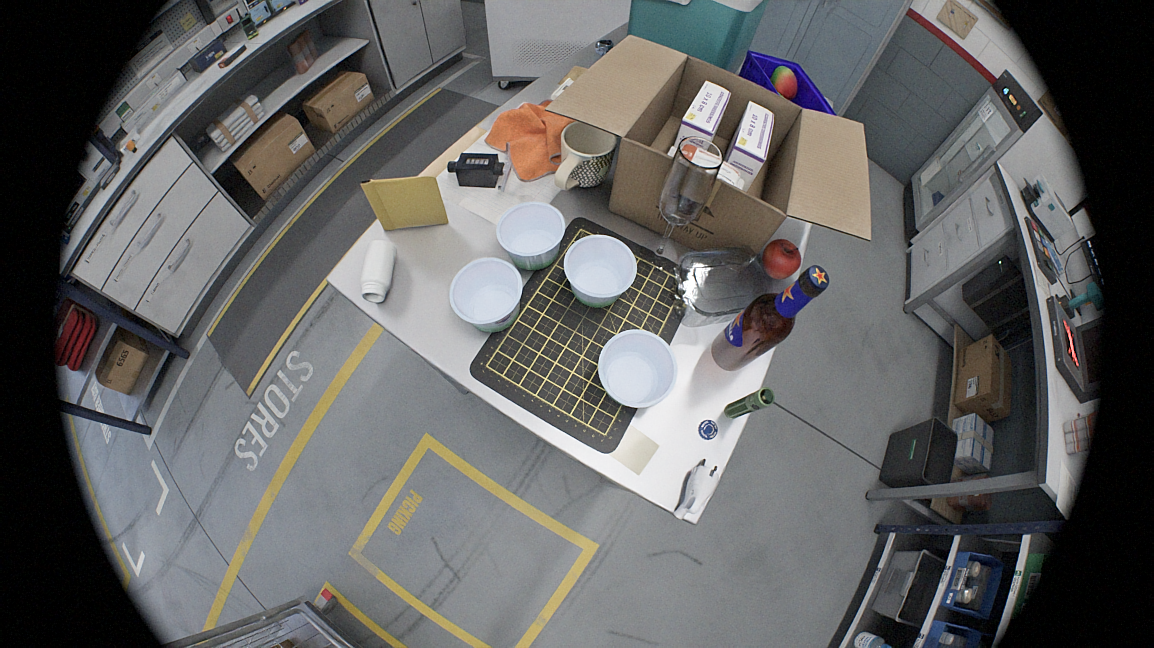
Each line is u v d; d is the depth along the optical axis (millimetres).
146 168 731
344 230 1586
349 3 1266
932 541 1108
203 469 1095
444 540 1141
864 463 1298
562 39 1647
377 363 1365
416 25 1609
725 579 1126
